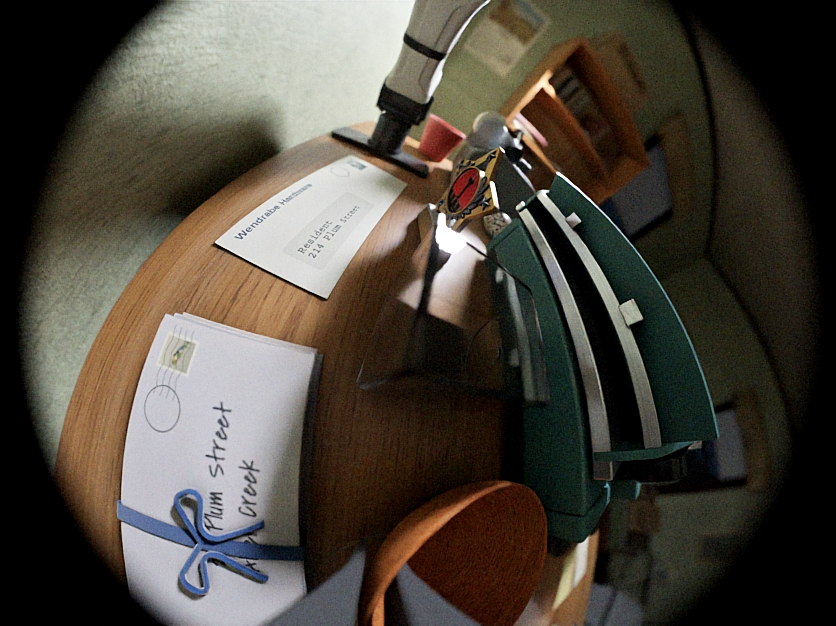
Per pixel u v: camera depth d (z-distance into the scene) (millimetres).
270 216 118
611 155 674
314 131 225
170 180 56
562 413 97
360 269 144
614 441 71
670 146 401
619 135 540
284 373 74
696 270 1033
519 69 493
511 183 299
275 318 96
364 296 135
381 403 108
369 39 139
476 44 419
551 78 402
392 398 113
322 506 63
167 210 65
